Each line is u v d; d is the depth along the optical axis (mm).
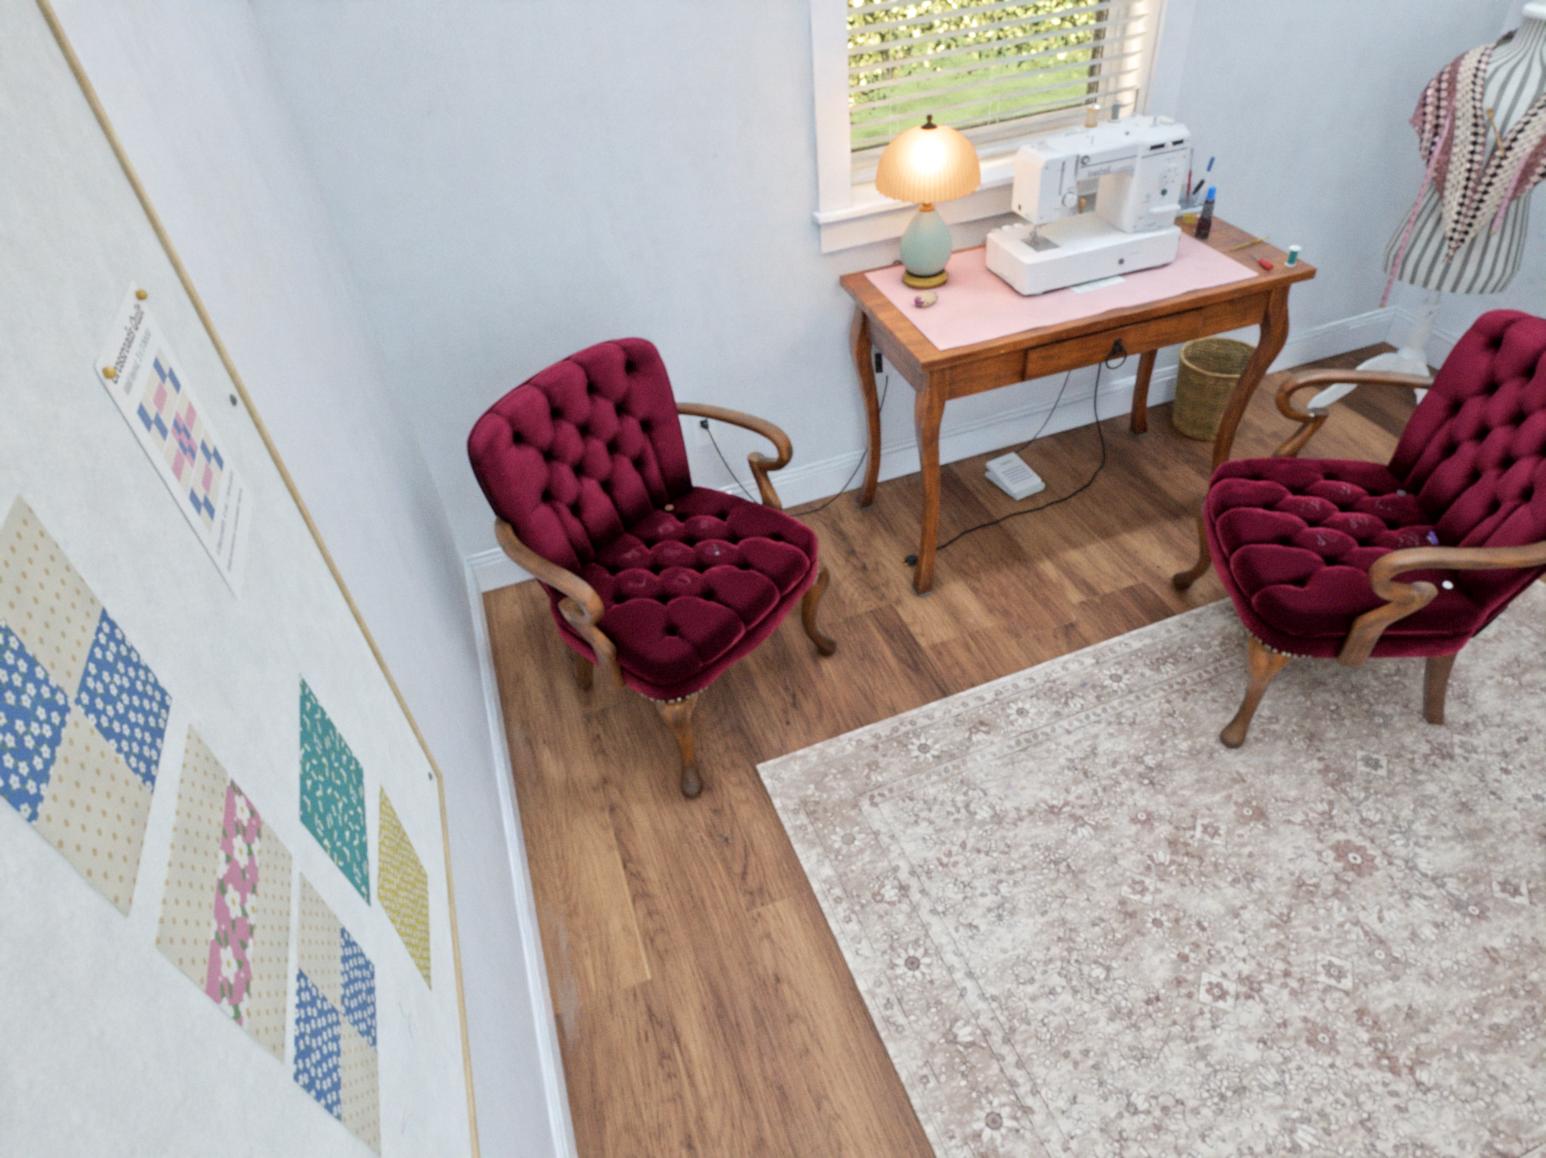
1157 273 2384
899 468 3088
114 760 521
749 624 2075
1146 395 3047
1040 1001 1793
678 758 2308
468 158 2124
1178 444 3111
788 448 2238
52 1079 403
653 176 2281
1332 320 3352
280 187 1612
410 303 2275
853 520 2953
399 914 983
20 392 539
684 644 1998
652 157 2253
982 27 2360
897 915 1948
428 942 1065
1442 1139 1570
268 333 1236
